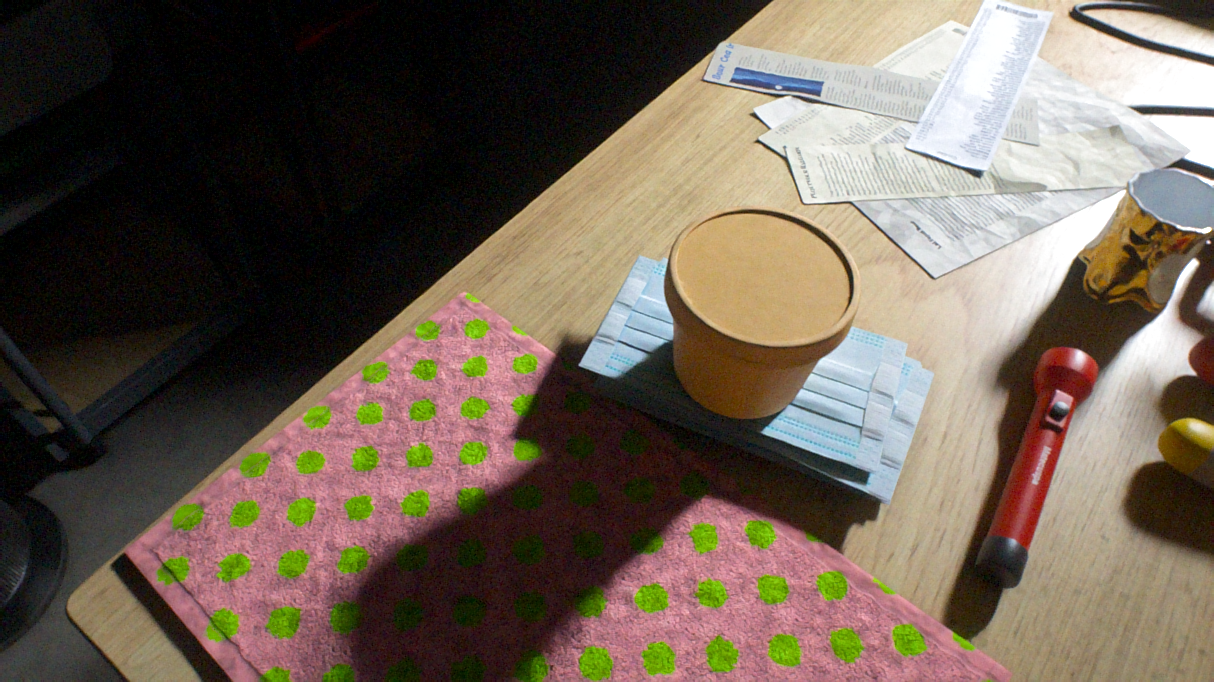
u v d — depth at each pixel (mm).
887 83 710
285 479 464
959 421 495
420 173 1761
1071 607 423
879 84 709
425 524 447
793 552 437
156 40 1111
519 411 493
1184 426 458
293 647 405
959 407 502
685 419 485
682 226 600
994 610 422
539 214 608
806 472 466
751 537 443
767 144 657
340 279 1764
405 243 1833
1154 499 462
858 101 693
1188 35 769
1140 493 465
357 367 519
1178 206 535
